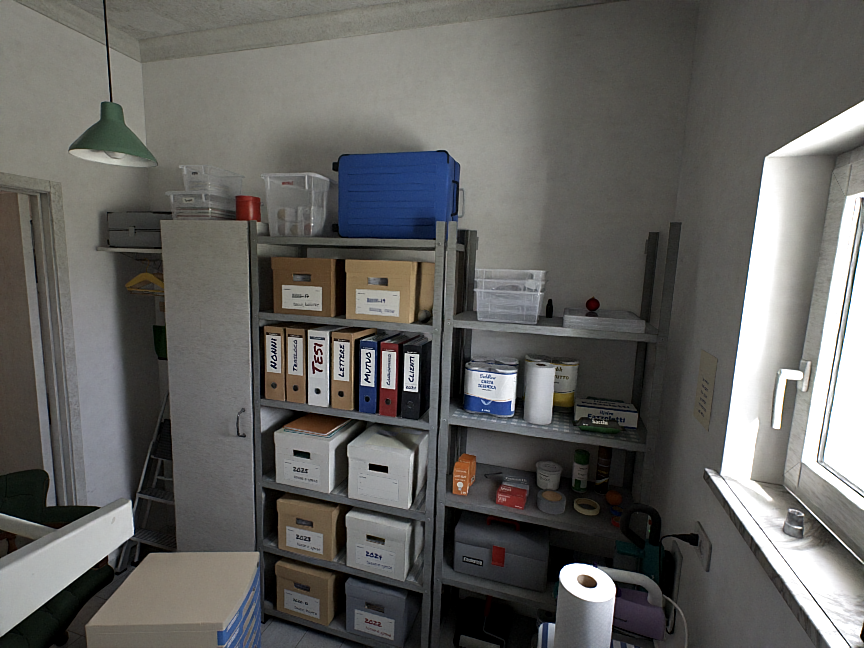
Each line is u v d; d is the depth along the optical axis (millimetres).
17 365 2284
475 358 1968
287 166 2307
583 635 974
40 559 232
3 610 218
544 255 1978
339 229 1917
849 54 714
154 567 1827
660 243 1834
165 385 2754
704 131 1486
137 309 2587
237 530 2184
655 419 1542
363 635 2050
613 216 1874
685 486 1384
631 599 1203
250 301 2003
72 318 2239
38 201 2112
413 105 2069
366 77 2120
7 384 2350
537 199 1957
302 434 2039
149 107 2522
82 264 2277
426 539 1874
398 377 1851
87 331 2326
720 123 1326
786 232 1002
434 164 1756
